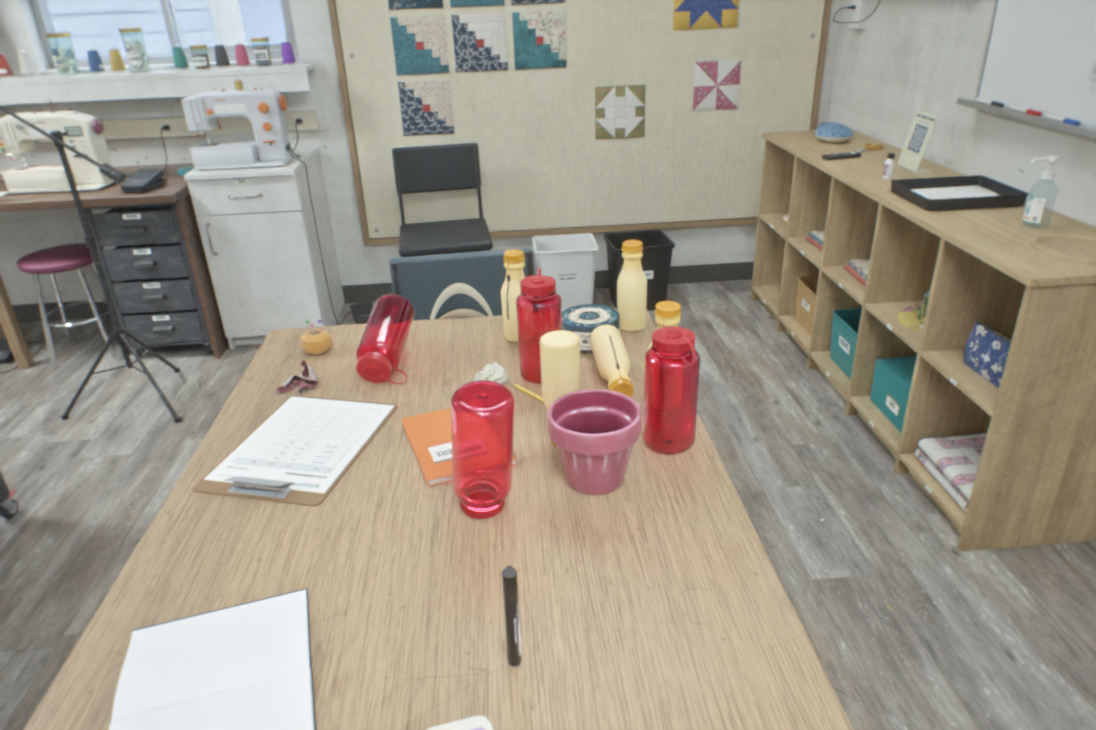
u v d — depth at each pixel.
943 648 1.837
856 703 1.708
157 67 3.389
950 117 2.719
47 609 2.058
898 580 2.045
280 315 3.438
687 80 3.574
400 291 2.103
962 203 2.253
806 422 2.774
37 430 2.913
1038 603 1.955
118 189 3.153
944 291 2.188
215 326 3.393
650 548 1.065
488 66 3.477
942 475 2.268
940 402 2.359
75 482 2.592
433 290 2.113
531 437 1.334
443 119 3.567
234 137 3.566
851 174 2.705
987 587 2.011
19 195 3.118
